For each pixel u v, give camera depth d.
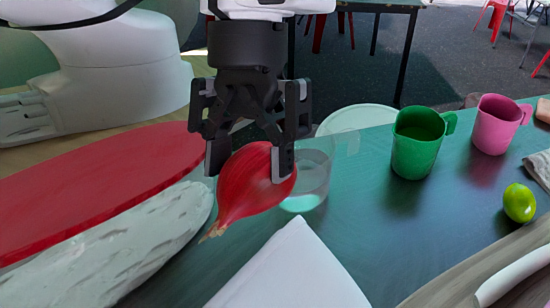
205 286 0.346
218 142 0.304
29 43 1.069
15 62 1.049
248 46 0.272
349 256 0.374
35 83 0.666
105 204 0.294
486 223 0.455
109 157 0.328
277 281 0.279
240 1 0.261
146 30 0.612
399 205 0.454
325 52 2.342
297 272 0.286
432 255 0.395
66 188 0.309
